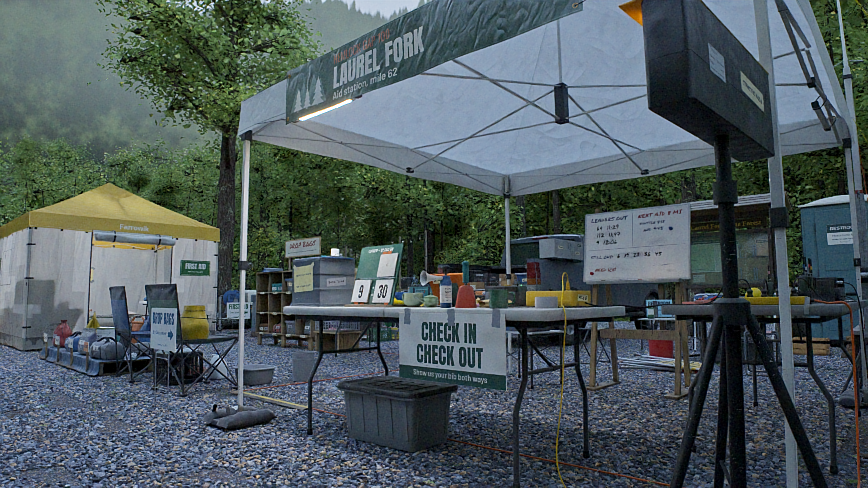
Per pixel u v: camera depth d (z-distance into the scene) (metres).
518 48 4.176
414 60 2.509
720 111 1.134
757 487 2.179
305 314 3.140
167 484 2.265
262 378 5.010
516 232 20.990
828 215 7.845
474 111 4.621
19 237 8.376
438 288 2.906
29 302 7.888
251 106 3.529
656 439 2.988
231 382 4.706
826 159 17.513
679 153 4.675
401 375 2.576
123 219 8.995
